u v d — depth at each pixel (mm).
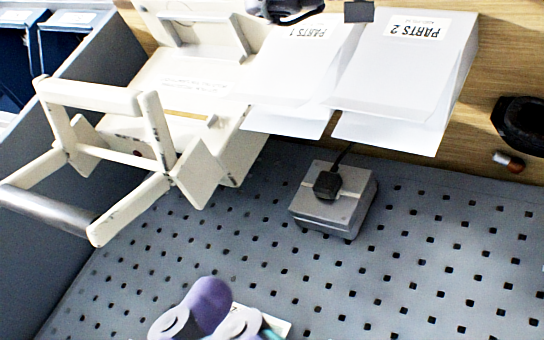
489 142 768
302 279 857
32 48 1108
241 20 790
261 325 100
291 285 802
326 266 802
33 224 906
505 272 706
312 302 774
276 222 884
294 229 863
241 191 998
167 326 130
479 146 784
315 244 832
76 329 890
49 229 934
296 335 751
